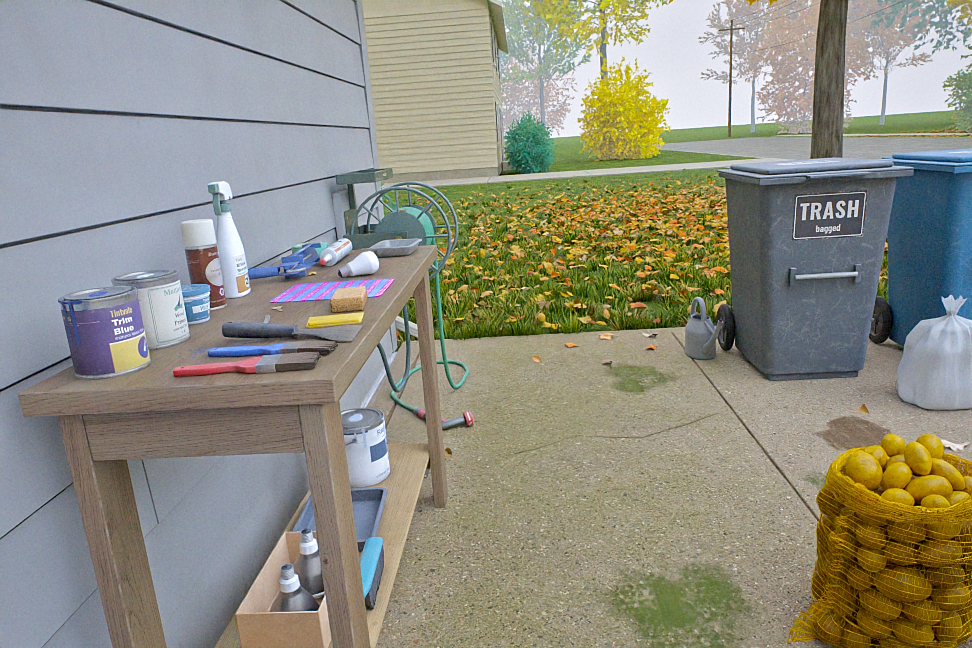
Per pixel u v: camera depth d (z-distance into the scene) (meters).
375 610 1.525
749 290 3.315
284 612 1.380
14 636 1.045
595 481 2.437
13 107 1.121
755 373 3.373
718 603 1.773
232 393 1.004
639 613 1.756
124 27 1.432
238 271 1.598
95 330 1.043
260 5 2.211
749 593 1.803
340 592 1.115
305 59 2.636
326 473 1.062
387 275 1.752
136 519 1.191
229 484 1.805
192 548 1.593
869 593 1.524
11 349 1.067
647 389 3.263
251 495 1.930
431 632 1.741
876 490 1.550
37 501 1.105
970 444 2.515
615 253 6.689
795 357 3.200
